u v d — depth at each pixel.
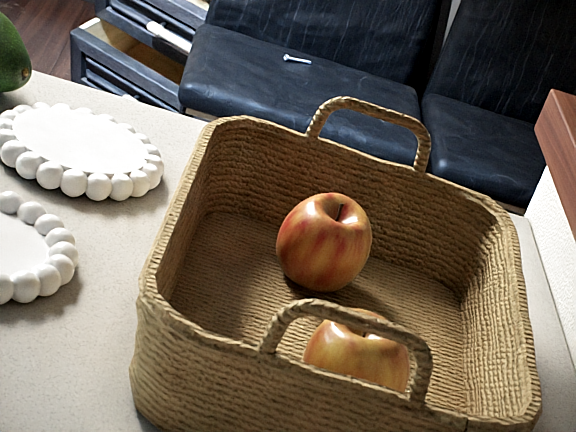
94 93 1.204
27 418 0.766
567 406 0.968
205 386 0.761
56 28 3.854
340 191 1.054
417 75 3.529
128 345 0.863
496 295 0.960
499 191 2.579
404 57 2.880
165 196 1.067
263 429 0.772
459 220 1.054
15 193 0.953
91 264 0.938
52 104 1.155
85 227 0.982
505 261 0.982
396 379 0.820
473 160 2.593
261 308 0.941
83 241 0.963
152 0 3.282
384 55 2.877
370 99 2.717
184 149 1.157
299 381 0.747
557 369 1.013
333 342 0.817
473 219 1.050
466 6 2.835
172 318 0.747
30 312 0.862
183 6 3.226
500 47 2.858
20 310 0.860
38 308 0.869
